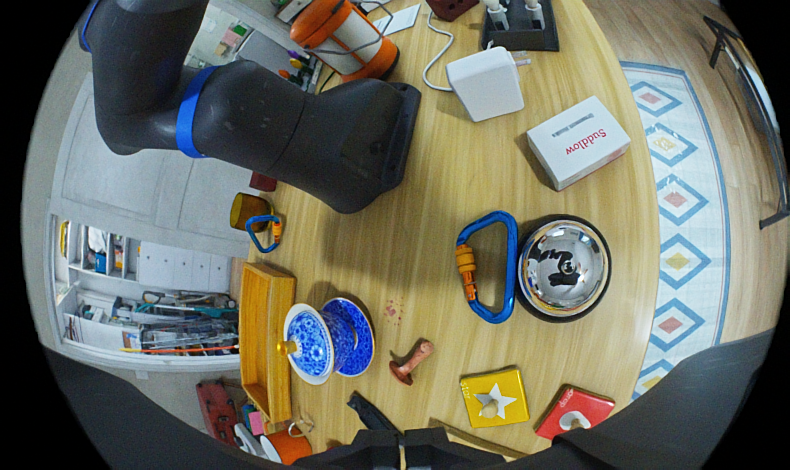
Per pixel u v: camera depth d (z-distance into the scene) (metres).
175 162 1.020
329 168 0.258
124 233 0.755
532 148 0.217
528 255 0.170
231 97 0.153
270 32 1.560
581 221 0.176
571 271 0.129
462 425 0.200
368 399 0.269
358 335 0.286
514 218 0.204
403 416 0.239
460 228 0.254
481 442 0.177
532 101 0.231
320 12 0.235
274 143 0.205
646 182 0.152
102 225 0.595
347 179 0.279
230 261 2.411
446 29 0.324
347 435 0.274
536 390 0.174
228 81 0.149
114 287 1.188
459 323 0.233
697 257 0.423
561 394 0.155
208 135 0.158
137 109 0.096
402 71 0.354
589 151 0.167
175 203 1.070
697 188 0.448
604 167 0.180
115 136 0.096
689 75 0.408
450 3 0.287
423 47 0.342
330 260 0.351
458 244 0.241
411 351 0.254
